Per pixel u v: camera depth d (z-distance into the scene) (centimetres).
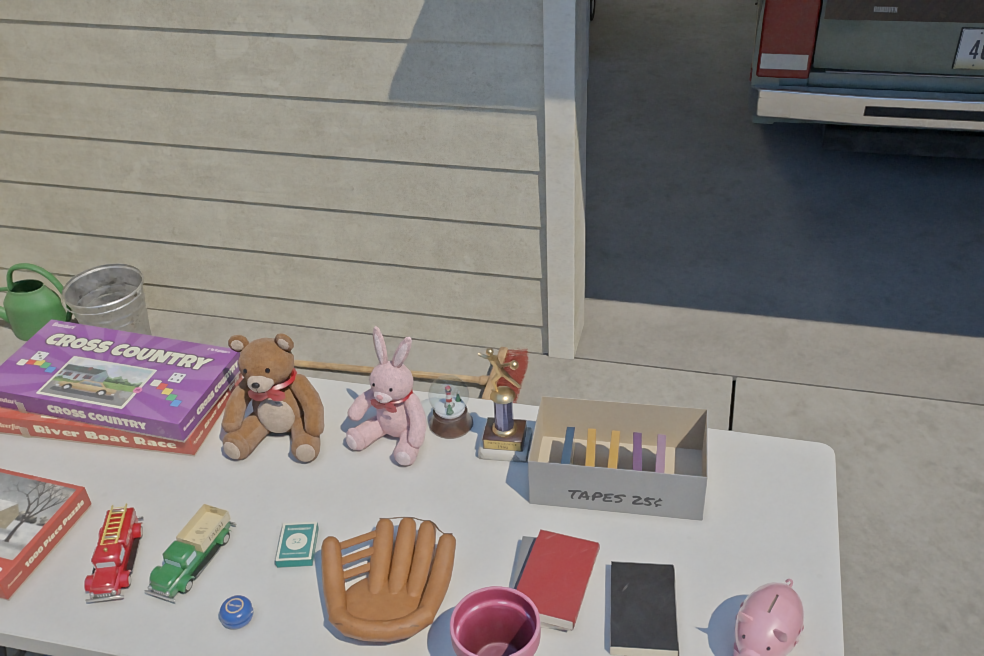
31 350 219.4
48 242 374.2
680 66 546.5
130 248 365.8
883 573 263.7
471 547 181.9
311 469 200.4
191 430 202.1
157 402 202.8
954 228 398.7
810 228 404.3
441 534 184.8
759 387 326.4
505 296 336.2
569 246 315.0
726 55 555.6
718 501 188.1
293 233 342.3
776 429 309.9
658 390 327.7
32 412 210.0
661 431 197.7
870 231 400.2
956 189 423.4
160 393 205.1
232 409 202.4
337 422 211.6
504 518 187.2
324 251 343.4
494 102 293.2
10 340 368.7
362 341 357.5
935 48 368.9
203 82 314.1
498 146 302.0
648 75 538.9
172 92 320.0
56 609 175.5
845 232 400.5
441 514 188.8
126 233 361.2
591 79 538.5
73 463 205.5
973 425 307.3
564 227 311.2
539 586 168.6
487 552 180.8
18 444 211.1
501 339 348.2
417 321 352.9
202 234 352.6
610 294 373.7
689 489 180.0
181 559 175.5
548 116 289.6
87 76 323.8
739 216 414.8
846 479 291.5
